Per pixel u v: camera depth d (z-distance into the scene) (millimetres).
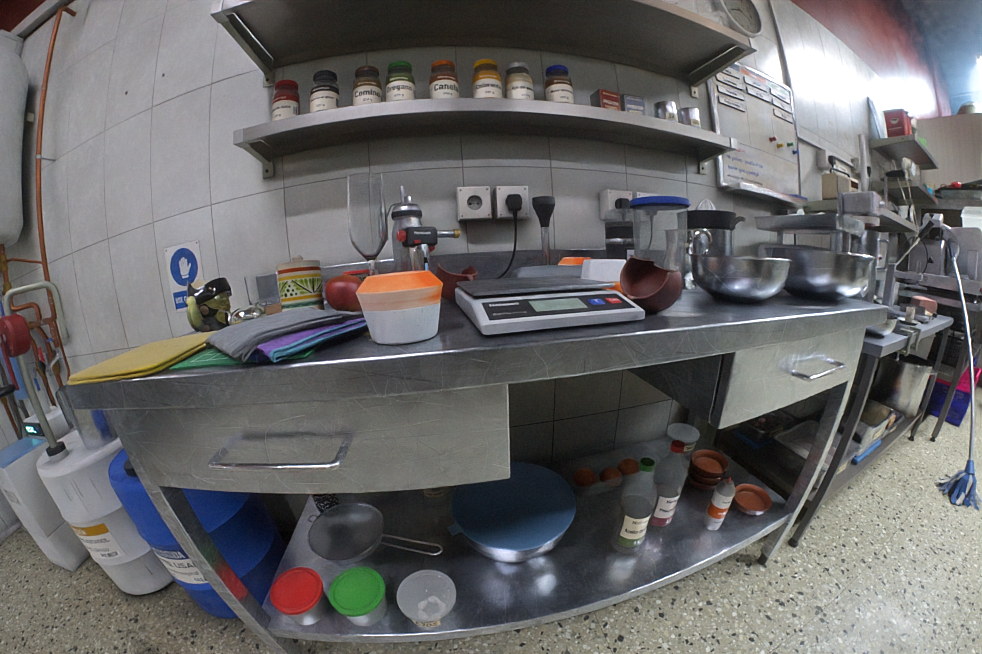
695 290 586
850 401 887
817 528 685
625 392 1024
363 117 572
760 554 690
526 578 598
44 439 539
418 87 688
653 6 444
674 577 540
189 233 693
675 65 702
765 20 674
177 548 489
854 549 537
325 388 263
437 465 332
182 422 278
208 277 739
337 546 683
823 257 392
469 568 636
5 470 350
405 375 270
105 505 497
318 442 307
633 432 1080
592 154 796
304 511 806
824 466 679
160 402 242
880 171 952
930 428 825
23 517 397
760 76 740
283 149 676
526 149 773
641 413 1061
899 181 782
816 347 386
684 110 693
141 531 463
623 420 1056
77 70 400
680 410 1090
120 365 245
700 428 1139
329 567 621
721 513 606
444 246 820
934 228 695
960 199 586
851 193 612
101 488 496
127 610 472
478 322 306
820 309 360
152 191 631
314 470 273
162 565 615
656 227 880
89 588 468
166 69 519
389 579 603
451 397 312
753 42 476
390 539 725
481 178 782
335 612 504
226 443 293
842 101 807
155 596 564
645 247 893
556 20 574
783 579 574
